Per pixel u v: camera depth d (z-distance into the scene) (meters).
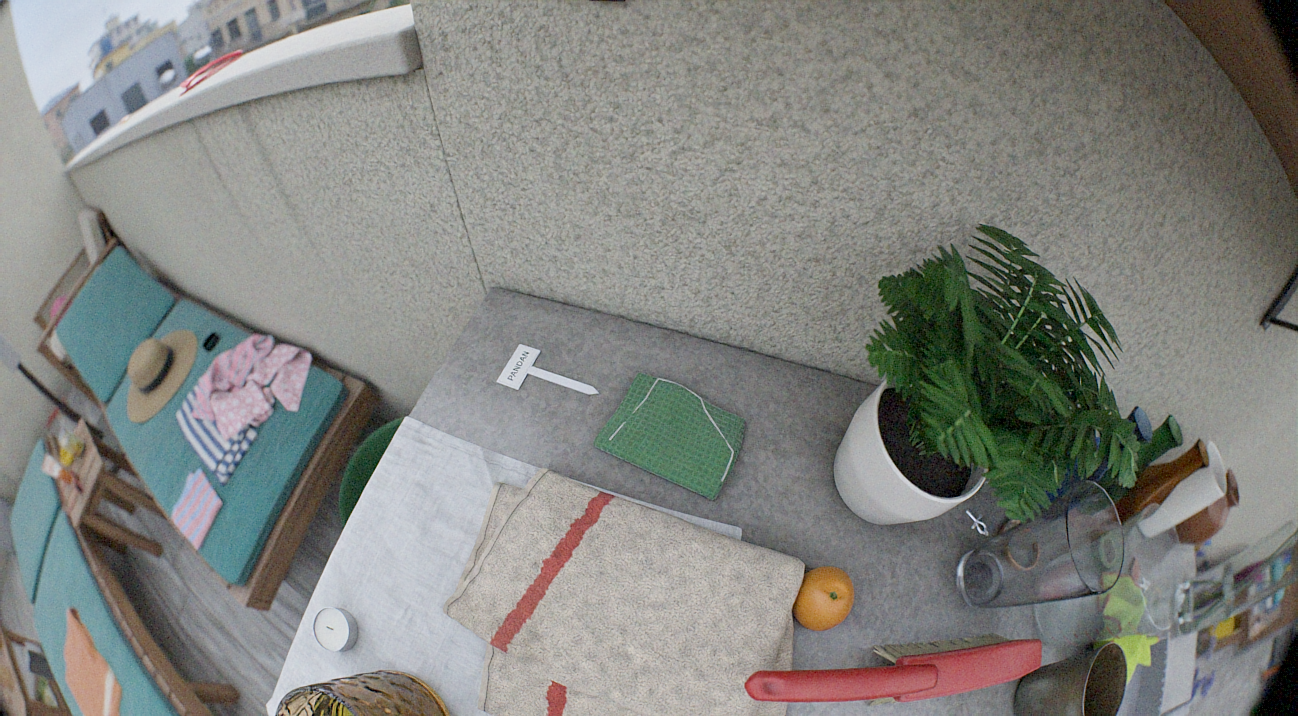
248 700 0.642
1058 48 0.125
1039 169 0.190
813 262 0.332
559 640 0.247
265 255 0.639
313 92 0.318
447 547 0.310
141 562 0.781
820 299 0.360
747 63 0.225
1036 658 0.184
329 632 0.244
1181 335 0.187
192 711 0.392
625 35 0.232
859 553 0.311
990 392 0.182
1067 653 0.213
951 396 0.174
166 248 0.884
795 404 0.400
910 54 0.181
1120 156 0.143
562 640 0.247
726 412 0.384
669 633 0.253
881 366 0.207
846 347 0.394
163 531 0.882
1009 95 0.167
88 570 0.450
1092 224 0.191
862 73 0.203
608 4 0.217
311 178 0.427
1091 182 0.171
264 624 0.803
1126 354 0.243
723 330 0.434
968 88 0.179
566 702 0.232
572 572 0.277
